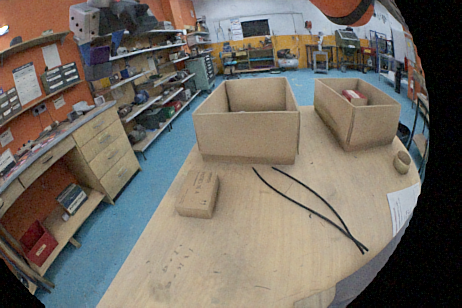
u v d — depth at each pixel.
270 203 0.310
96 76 0.300
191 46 4.833
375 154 0.288
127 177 1.651
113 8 0.196
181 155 2.040
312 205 0.267
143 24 0.193
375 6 2.263
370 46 3.371
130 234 1.133
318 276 0.136
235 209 0.322
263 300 0.139
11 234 0.592
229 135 0.414
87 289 0.620
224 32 5.413
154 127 2.463
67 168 1.487
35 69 1.107
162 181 1.682
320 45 3.705
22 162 0.701
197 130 0.446
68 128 1.082
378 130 0.280
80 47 0.234
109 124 1.476
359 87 0.472
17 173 0.616
